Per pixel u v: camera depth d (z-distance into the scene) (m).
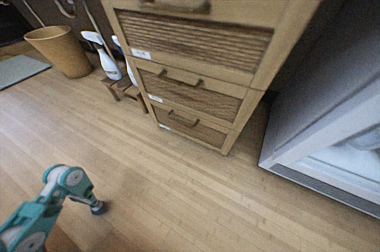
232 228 0.428
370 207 0.389
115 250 0.401
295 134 0.350
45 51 0.801
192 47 0.253
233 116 0.343
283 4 0.153
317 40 0.496
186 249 0.399
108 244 0.410
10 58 1.176
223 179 0.523
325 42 0.403
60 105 0.807
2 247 0.218
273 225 0.431
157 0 0.214
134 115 0.744
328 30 0.420
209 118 0.391
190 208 0.464
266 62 0.207
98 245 0.409
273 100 0.758
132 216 0.453
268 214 0.450
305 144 0.299
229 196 0.485
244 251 0.395
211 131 0.451
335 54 0.319
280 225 0.431
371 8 0.263
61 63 0.876
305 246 0.399
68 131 0.683
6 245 0.223
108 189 0.507
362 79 0.211
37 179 0.536
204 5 0.180
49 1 1.033
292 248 0.397
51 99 0.843
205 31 0.220
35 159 0.590
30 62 1.134
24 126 0.709
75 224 0.442
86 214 0.459
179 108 0.427
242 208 0.462
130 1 0.237
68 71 0.933
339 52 0.306
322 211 0.452
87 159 0.585
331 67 0.312
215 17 0.194
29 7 0.996
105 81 0.689
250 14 0.173
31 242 0.243
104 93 0.871
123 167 0.560
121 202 0.480
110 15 0.280
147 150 0.607
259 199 0.478
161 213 0.457
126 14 0.267
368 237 0.409
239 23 0.186
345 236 0.411
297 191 0.491
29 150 0.618
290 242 0.405
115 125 0.702
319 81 0.338
